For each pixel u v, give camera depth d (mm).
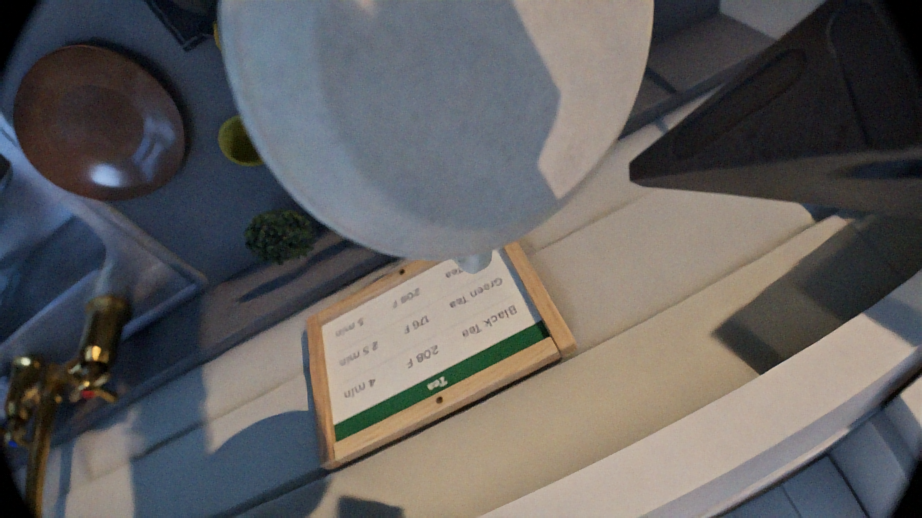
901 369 209
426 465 318
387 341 380
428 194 72
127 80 321
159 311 506
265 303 457
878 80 52
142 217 421
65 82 304
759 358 277
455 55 63
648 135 423
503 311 354
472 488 299
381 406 345
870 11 54
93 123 338
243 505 360
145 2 298
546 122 77
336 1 52
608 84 79
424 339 367
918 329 201
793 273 295
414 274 409
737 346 286
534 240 407
